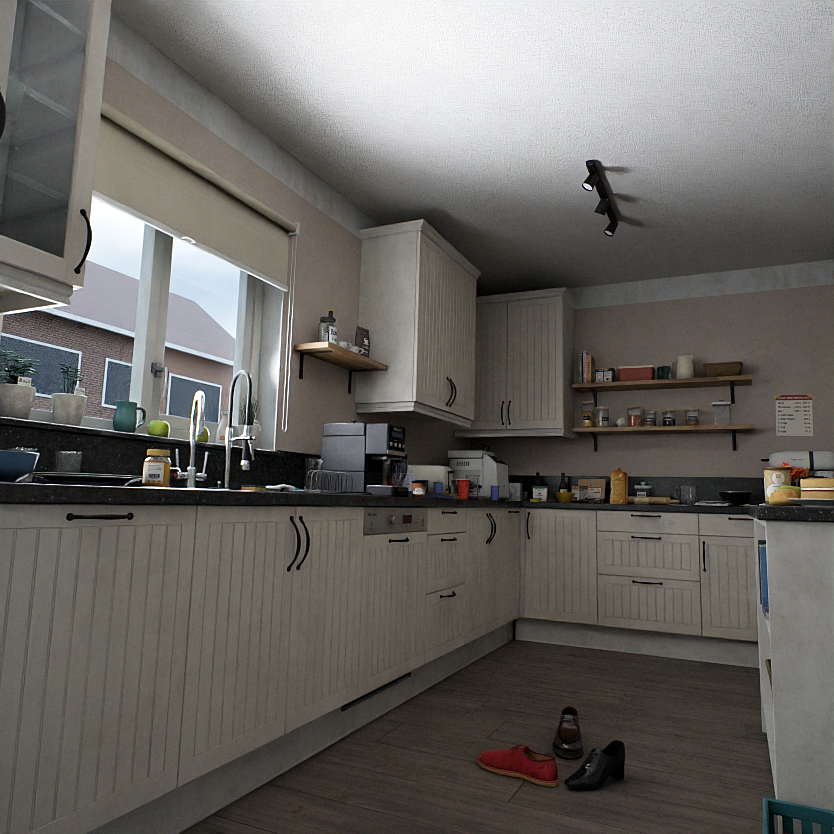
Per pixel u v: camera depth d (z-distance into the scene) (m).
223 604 1.861
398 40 2.418
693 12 2.241
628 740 2.578
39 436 2.005
